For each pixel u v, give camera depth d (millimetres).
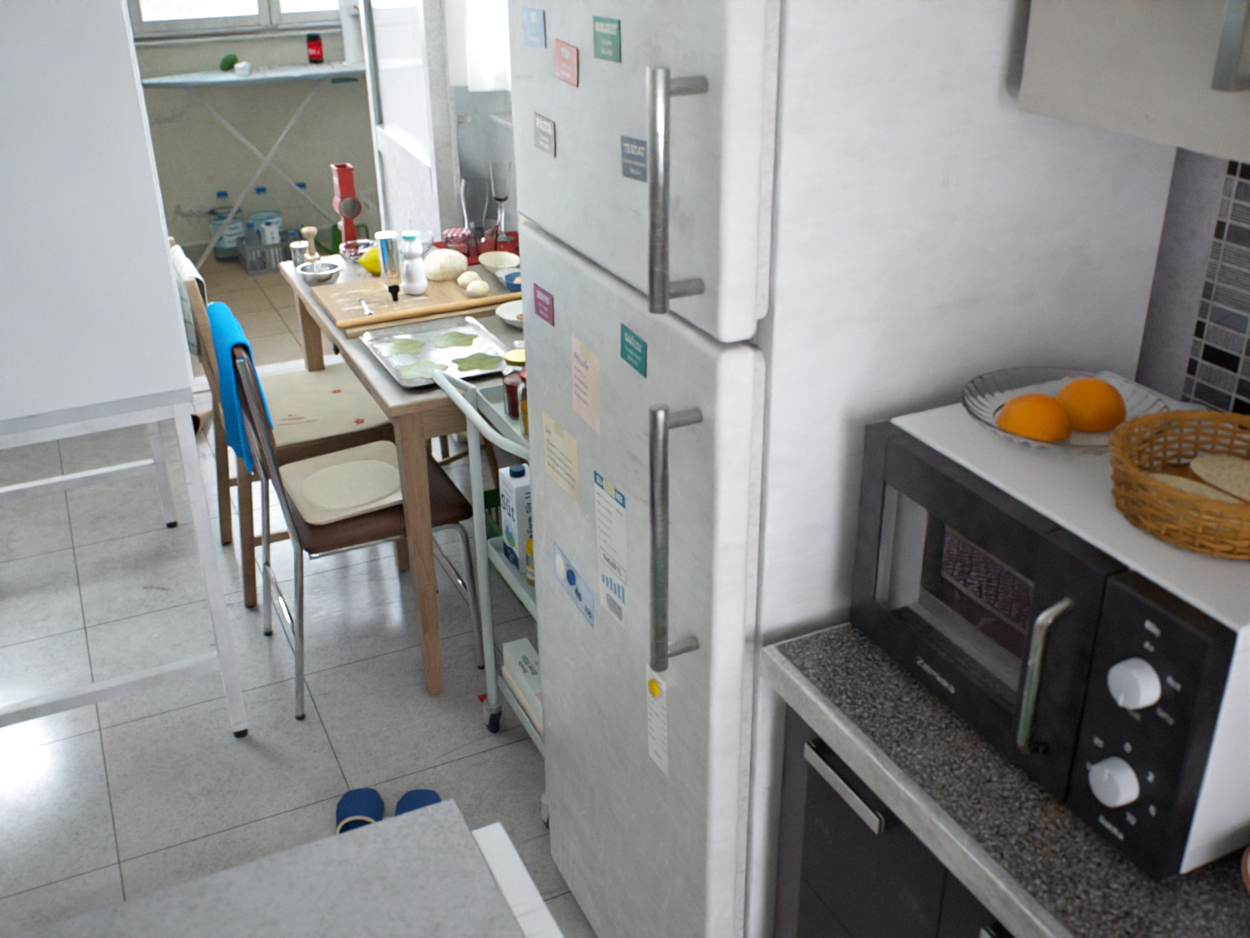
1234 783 1059
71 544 3488
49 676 2921
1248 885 1016
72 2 2004
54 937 1075
